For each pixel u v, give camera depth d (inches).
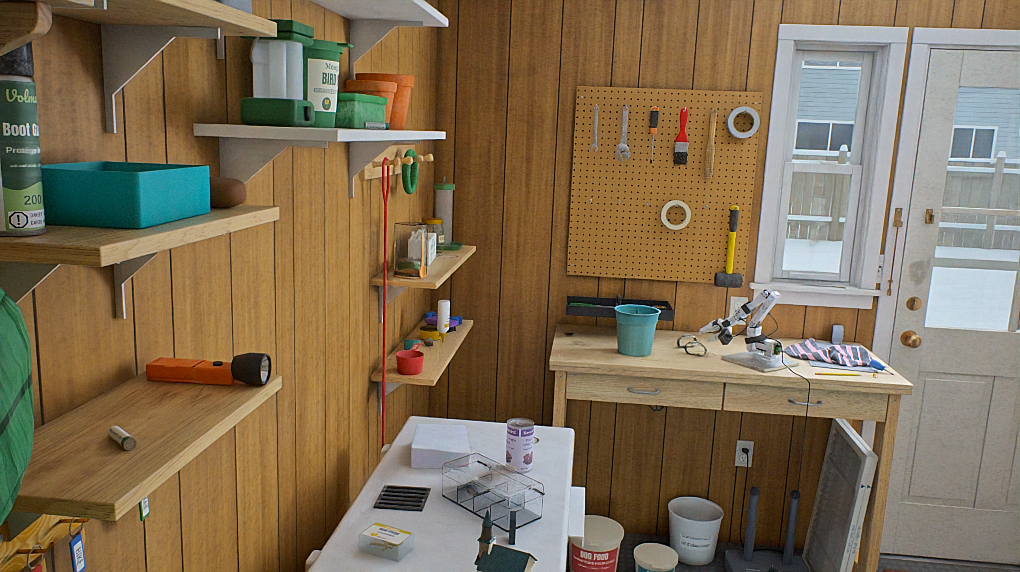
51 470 32.82
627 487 132.82
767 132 120.13
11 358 18.61
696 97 119.55
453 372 132.52
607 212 124.12
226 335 56.32
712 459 130.33
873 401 105.38
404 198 107.73
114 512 30.30
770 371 106.84
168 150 47.18
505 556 55.73
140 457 34.41
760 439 128.83
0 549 34.60
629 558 126.19
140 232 32.29
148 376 44.37
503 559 55.61
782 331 125.30
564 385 109.66
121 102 42.22
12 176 29.45
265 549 65.88
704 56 119.16
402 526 65.40
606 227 124.55
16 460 18.78
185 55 48.47
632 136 121.61
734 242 121.15
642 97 120.41
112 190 32.80
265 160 53.41
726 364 109.34
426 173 121.08
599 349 114.41
